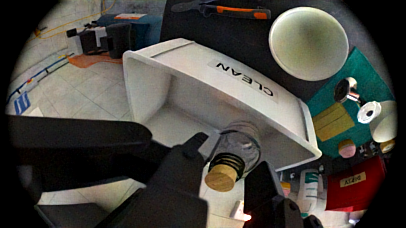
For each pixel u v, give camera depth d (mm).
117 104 578
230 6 152
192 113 426
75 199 251
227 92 142
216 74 171
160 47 181
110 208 288
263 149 323
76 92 546
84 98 540
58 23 525
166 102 437
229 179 53
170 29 230
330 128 231
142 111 324
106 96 590
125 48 649
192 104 392
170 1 170
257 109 141
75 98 520
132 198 294
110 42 532
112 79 683
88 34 505
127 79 192
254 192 57
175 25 218
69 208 140
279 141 276
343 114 188
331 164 326
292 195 465
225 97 145
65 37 756
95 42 612
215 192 432
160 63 142
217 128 434
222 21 183
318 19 85
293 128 155
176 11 184
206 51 217
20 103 320
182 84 345
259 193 52
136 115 304
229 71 189
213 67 181
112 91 622
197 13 183
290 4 106
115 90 632
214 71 175
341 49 87
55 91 497
